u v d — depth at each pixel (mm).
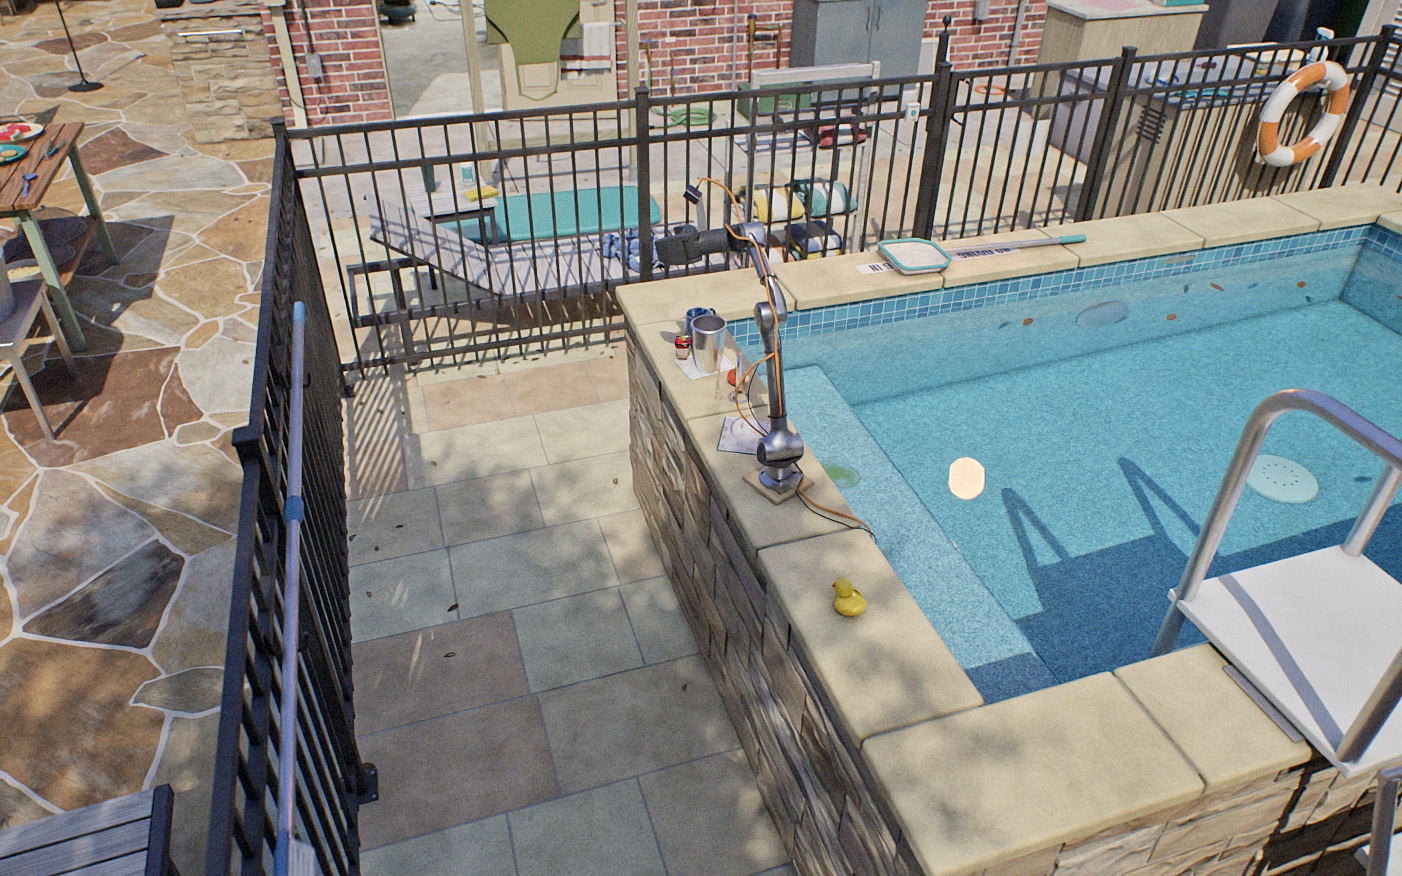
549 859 2689
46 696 3125
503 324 5138
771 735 2643
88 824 2432
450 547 3721
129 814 2456
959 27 8733
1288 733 1941
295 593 1989
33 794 2839
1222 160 5519
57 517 3838
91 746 2973
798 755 2439
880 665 2082
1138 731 1953
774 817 2750
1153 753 1910
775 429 2492
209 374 4709
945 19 4531
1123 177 5803
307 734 2198
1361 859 1955
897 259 3710
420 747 2982
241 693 1619
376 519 3846
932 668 2077
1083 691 2033
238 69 7145
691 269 5028
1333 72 5247
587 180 6825
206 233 6039
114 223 6146
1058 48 7637
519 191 6658
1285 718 1967
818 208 4898
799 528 2442
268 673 1852
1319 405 1770
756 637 2609
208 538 3749
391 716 3074
